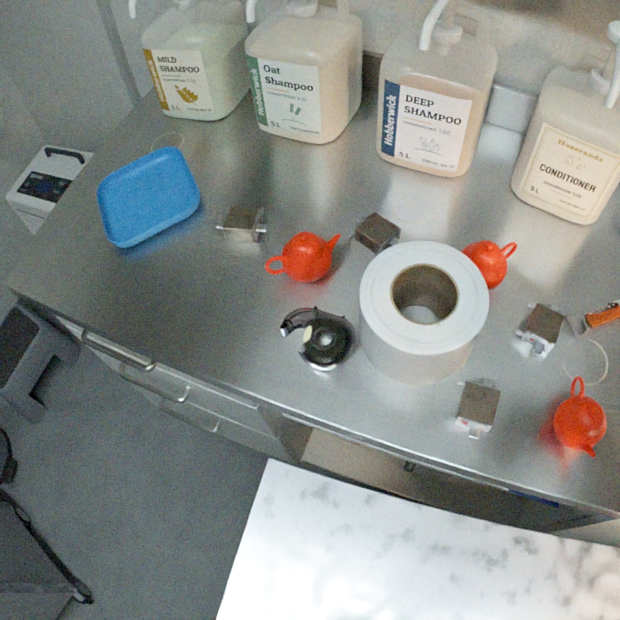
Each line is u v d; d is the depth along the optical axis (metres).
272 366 0.655
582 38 0.666
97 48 0.950
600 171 0.668
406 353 0.567
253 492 1.431
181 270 0.708
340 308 0.697
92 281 0.691
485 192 0.803
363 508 0.608
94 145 1.348
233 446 1.485
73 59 0.996
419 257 0.613
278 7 0.778
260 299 0.695
